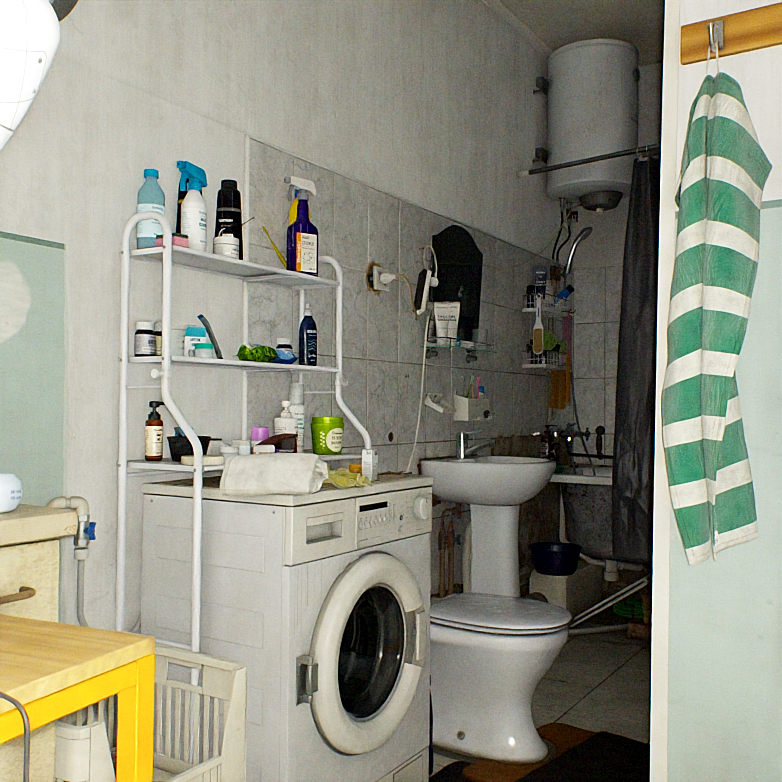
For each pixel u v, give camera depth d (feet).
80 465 6.387
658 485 5.114
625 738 8.594
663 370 5.112
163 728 6.343
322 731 6.001
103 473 6.564
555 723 9.035
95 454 6.502
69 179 6.319
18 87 2.299
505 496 10.349
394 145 10.201
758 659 4.802
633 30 13.455
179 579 6.291
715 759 4.915
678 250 4.818
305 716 5.872
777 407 4.775
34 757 3.926
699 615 4.977
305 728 5.872
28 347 6.020
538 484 10.406
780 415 4.766
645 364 12.167
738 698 4.855
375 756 6.616
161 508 6.410
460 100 11.663
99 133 6.551
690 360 4.686
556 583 13.012
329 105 9.086
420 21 10.741
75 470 6.349
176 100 7.226
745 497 4.700
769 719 4.766
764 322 4.821
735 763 4.857
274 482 5.713
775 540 4.767
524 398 13.420
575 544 13.381
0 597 3.656
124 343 6.506
